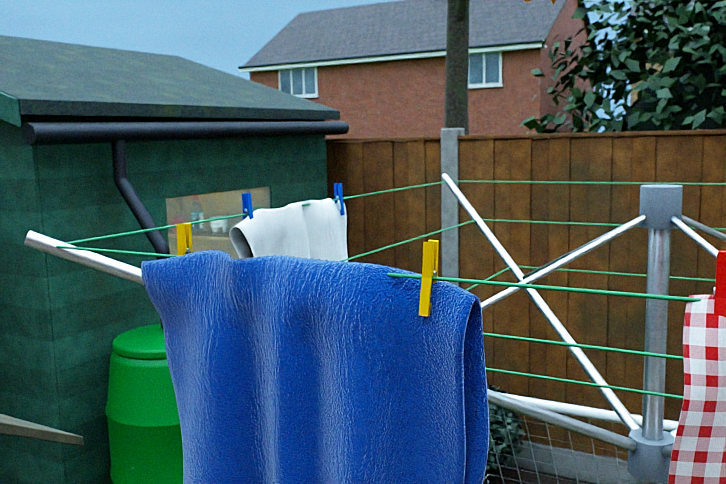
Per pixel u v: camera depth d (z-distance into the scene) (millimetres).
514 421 3762
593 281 3616
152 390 2556
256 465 842
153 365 2557
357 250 4284
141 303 3027
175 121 3143
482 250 3889
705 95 4063
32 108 2456
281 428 772
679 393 3485
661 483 1285
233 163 3493
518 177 3733
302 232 1464
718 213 3296
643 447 1262
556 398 3797
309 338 766
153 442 2566
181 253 849
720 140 3251
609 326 3613
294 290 757
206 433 835
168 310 867
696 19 4174
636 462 1275
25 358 2735
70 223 2700
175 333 882
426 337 708
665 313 1240
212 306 820
